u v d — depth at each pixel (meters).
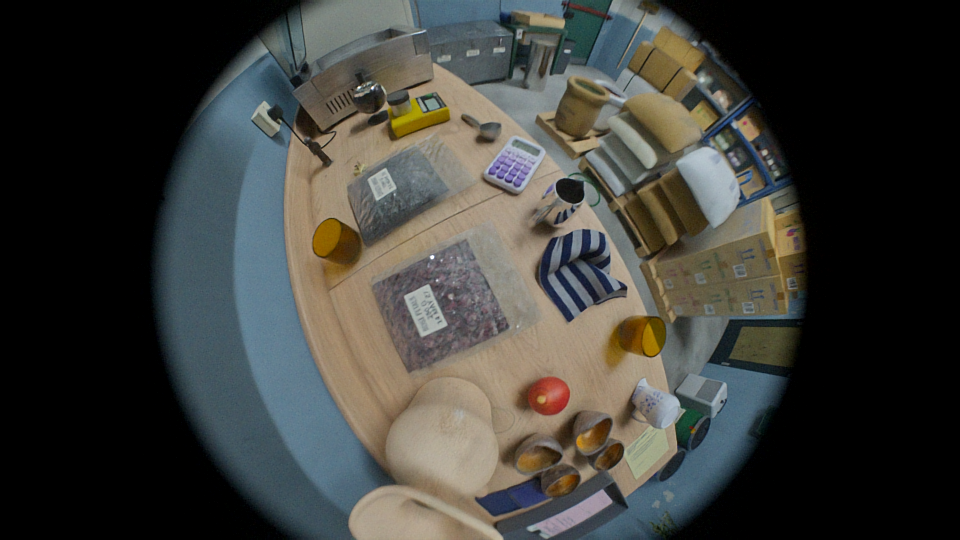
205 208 0.084
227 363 0.081
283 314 0.202
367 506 0.059
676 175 0.684
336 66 0.235
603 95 0.898
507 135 0.391
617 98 0.904
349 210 0.357
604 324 0.317
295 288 0.237
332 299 0.324
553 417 0.287
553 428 0.282
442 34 0.904
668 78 0.549
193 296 0.062
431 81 0.449
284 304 0.212
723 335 1.076
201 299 0.071
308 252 0.302
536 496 0.234
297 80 0.212
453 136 0.390
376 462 0.192
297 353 0.196
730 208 0.433
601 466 0.221
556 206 0.273
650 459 0.242
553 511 0.202
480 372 0.305
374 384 0.297
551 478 0.216
